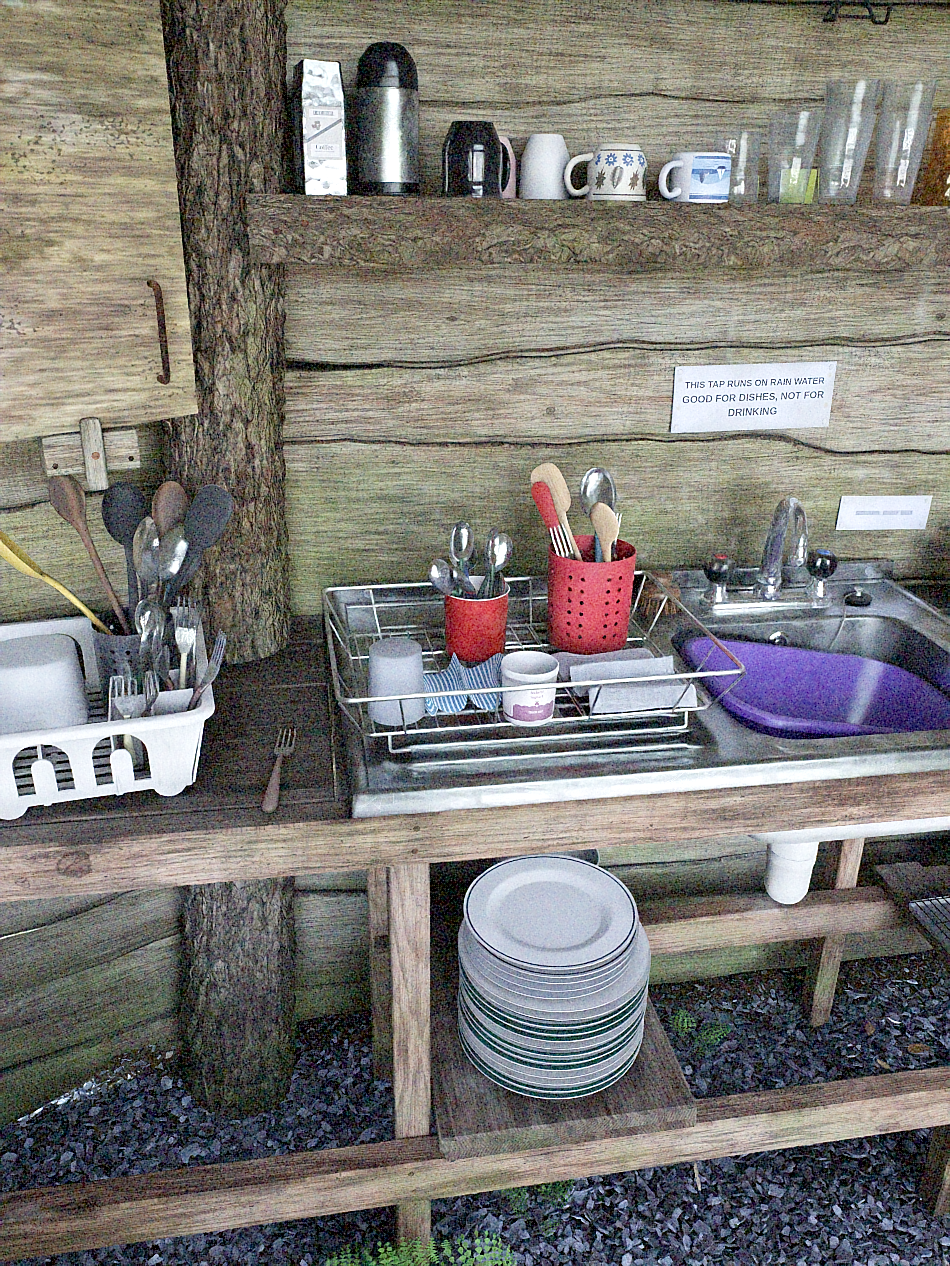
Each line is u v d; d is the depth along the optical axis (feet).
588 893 4.741
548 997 4.307
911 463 5.795
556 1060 4.396
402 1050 4.345
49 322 3.743
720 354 5.359
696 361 5.343
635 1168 4.677
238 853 3.649
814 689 5.218
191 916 5.557
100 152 3.635
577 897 4.716
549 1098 4.456
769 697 5.169
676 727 4.198
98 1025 5.937
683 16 4.685
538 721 3.998
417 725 4.008
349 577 5.466
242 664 4.890
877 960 7.293
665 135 4.869
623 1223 5.396
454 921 5.665
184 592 4.820
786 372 5.416
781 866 5.249
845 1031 6.683
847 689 5.260
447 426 5.242
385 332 4.996
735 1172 5.678
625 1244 5.296
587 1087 4.467
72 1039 5.884
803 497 5.751
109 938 5.772
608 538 4.326
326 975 6.500
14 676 4.728
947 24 4.903
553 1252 5.248
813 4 4.838
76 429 3.920
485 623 4.473
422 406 5.173
